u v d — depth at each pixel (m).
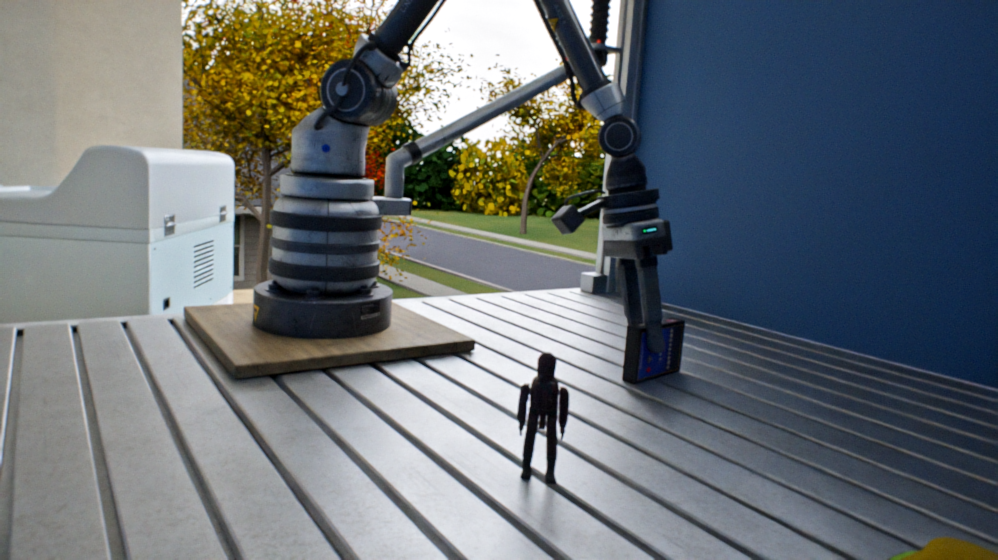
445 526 0.424
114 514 0.433
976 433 0.659
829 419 0.671
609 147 0.724
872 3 0.929
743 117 1.104
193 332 0.836
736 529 0.444
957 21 0.844
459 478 0.501
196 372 0.686
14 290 1.493
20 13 2.097
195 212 1.774
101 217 1.485
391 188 0.915
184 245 1.709
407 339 0.809
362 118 0.789
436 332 0.853
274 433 0.548
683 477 0.517
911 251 0.896
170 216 1.602
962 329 0.848
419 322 0.901
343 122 0.793
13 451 0.511
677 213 1.223
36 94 2.152
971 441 0.636
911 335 0.898
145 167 1.477
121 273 1.506
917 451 0.602
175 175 1.627
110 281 1.507
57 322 0.851
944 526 0.467
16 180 2.157
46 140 2.186
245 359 0.688
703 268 1.178
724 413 0.668
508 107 0.996
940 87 0.862
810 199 1.011
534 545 0.409
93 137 3.138
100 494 0.457
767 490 0.504
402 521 0.426
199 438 0.529
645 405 0.677
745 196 1.104
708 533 0.448
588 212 0.724
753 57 1.085
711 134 1.157
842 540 0.439
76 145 3.104
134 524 0.402
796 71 1.025
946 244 0.861
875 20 0.926
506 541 0.411
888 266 0.920
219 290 2.008
